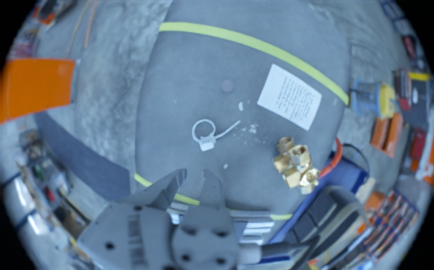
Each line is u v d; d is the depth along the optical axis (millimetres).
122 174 1197
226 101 210
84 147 1157
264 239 320
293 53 182
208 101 212
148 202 59
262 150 232
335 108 199
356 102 730
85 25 685
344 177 394
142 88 218
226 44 188
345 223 302
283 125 216
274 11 156
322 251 330
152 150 246
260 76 195
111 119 1036
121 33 789
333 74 181
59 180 1267
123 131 1062
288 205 269
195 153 241
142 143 247
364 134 919
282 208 273
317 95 195
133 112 1006
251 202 267
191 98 212
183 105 216
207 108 215
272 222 234
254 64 192
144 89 217
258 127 220
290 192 256
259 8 157
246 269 1841
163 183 81
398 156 917
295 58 183
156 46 198
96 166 1217
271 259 573
